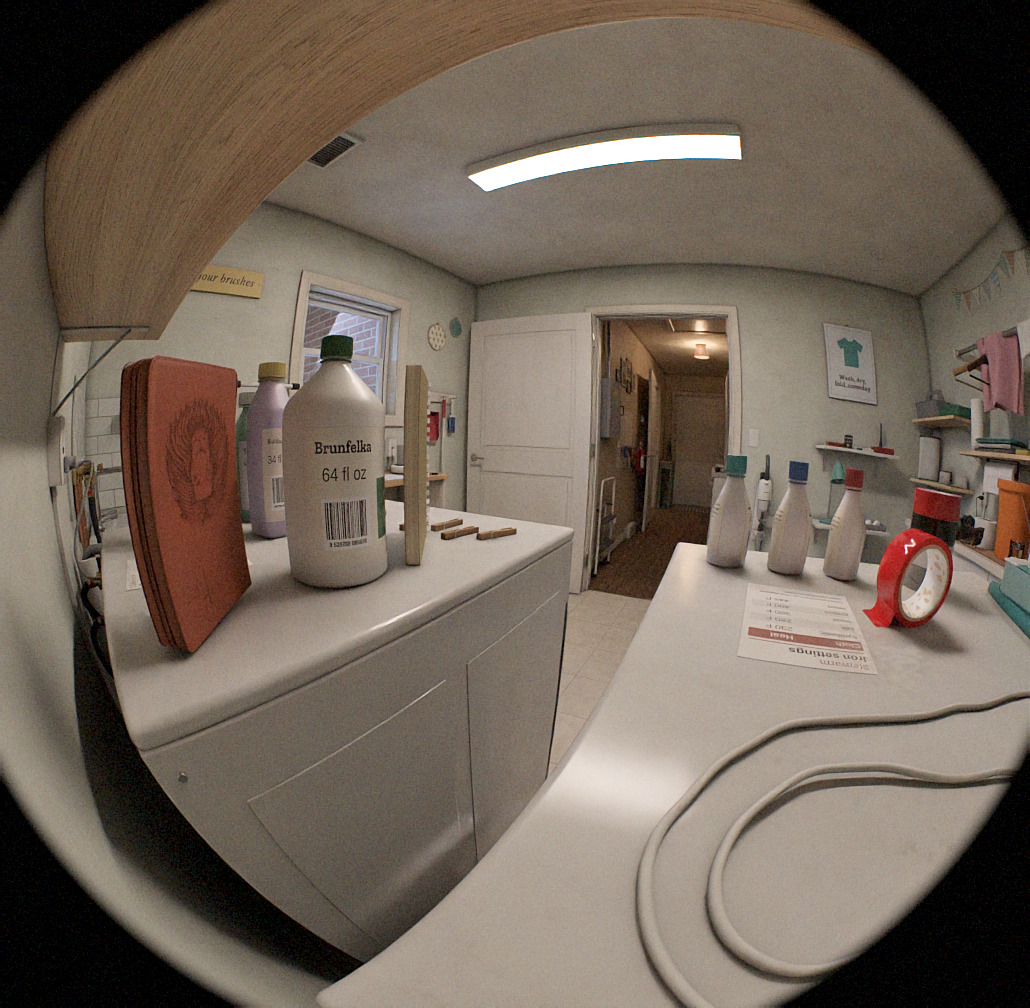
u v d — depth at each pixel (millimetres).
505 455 2899
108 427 896
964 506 953
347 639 280
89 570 420
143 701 135
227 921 113
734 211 1351
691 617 329
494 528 675
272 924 261
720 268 2034
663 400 6572
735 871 74
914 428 1442
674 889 75
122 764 213
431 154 1184
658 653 271
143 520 176
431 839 376
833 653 220
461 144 1124
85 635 321
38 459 202
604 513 3449
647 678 239
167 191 136
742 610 332
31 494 169
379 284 2124
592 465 2724
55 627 179
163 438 186
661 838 103
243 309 1395
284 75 79
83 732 136
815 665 212
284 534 550
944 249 574
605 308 2492
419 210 1700
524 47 537
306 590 364
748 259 1834
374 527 400
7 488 97
